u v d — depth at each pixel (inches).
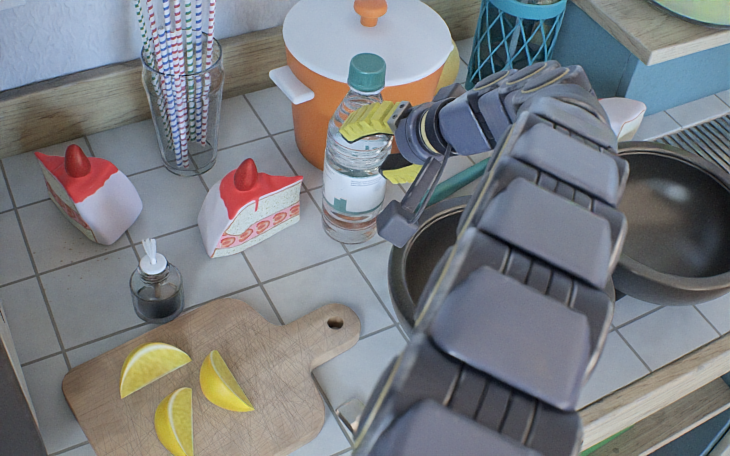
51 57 35.33
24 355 29.87
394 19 35.30
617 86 41.00
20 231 33.87
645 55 38.21
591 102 17.81
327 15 35.21
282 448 27.69
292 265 34.05
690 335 33.40
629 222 36.47
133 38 36.77
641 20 39.54
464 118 24.40
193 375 29.26
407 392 10.20
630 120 35.99
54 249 33.41
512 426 10.22
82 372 28.86
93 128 37.97
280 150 38.66
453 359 10.74
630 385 31.47
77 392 28.30
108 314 31.51
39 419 28.18
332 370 30.80
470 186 38.18
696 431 51.73
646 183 36.75
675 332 33.44
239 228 33.15
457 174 37.28
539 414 10.45
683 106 44.00
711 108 44.15
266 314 32.25
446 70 40.73
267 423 28.25
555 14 37.77
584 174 14.34
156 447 27.21
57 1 33.67
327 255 34.59
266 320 31.23
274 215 34.25
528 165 14.07
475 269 11.71
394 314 32.83
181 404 27.90
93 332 30.89
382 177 32.76
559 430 10.34
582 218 13.16
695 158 35.70
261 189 33.22
